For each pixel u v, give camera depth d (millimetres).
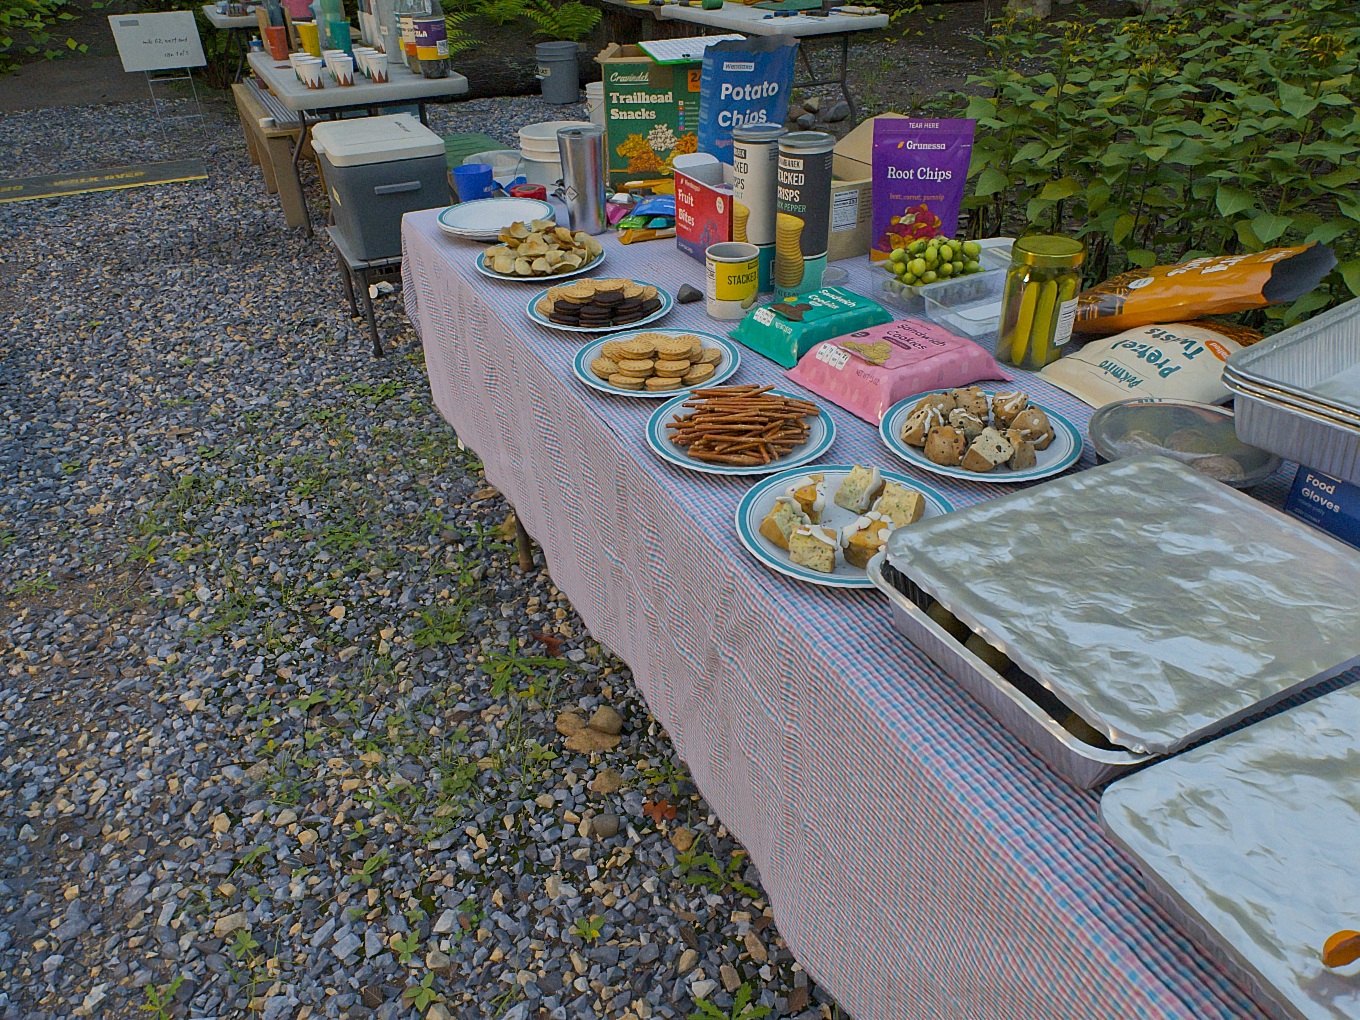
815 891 945
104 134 6561
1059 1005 629
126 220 4757
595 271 1640
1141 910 600
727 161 1727
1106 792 591
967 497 1003
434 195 3056
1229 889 534
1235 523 827
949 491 1013
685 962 1382
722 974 1364
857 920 888
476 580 2158
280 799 1650
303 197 4343
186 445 2755
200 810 1646
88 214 4858
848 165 1742
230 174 5491
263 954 1417
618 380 1222
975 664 695
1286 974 492
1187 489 876
